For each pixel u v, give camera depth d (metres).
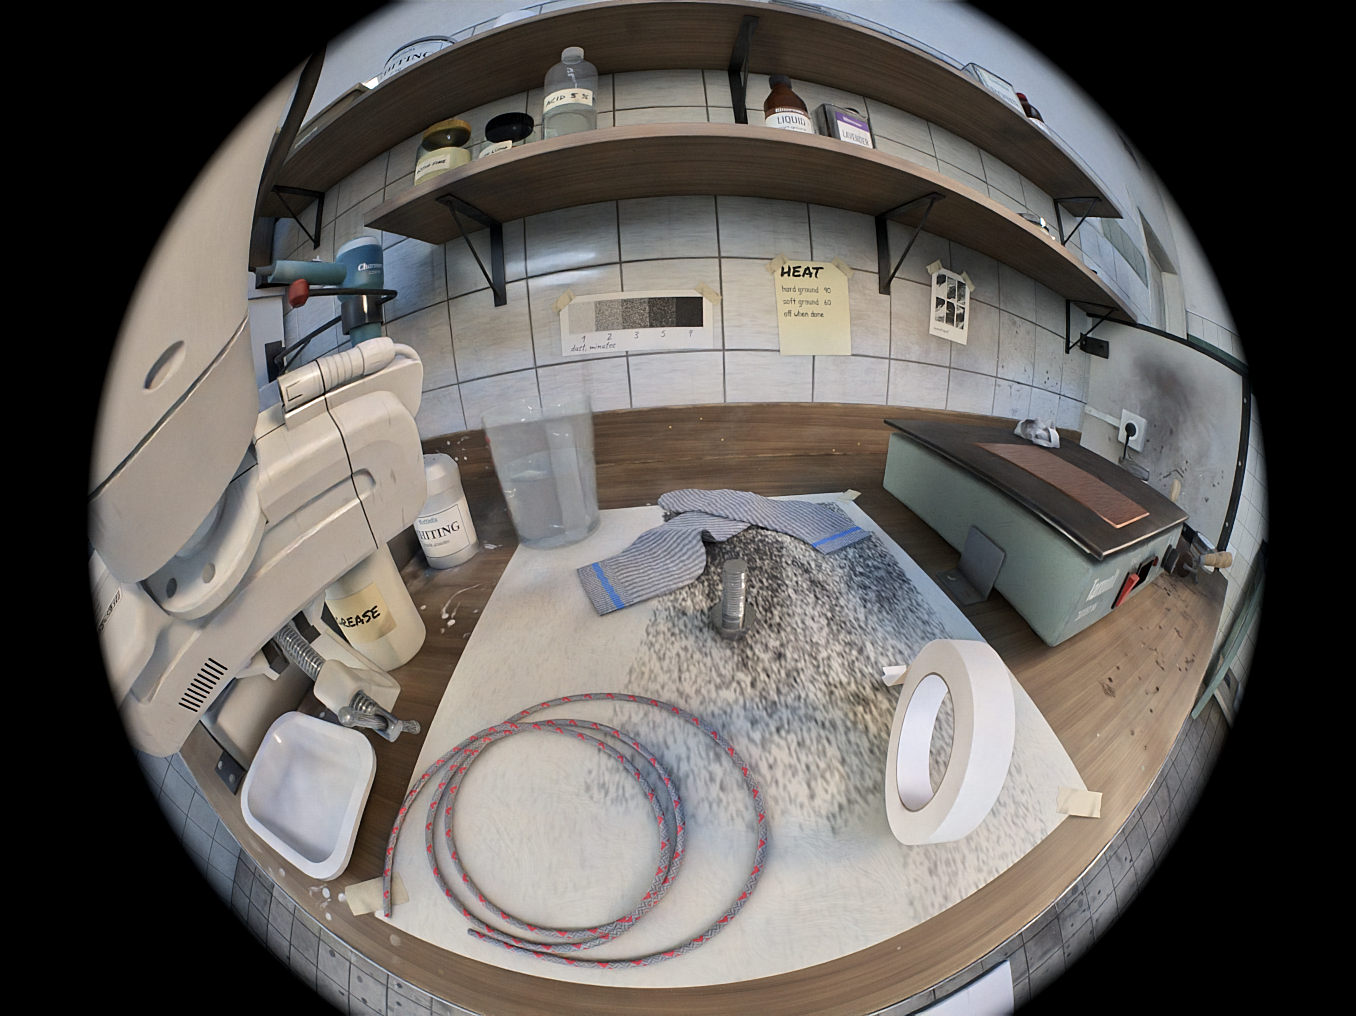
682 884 0.107
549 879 0.106
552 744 0.177
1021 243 0.294
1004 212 0.239
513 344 0.520
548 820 0.135
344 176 0.273
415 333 0.489
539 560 0.352
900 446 0.380
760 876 0.108
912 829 0.090
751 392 0.575
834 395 0.577
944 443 0.308
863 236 0.443
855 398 0.579
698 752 0.172
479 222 0.380
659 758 0.170
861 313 0.509
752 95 0.313
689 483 0.512
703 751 0.173
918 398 0.575
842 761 0.156
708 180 0.363
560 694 0.210
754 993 0.054
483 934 0.070
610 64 0.252
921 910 0.069
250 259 0.229
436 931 0.063
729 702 0.201
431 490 0.306
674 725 0.189
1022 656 0.183
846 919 0.079
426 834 0.110
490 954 0.062
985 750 0.074
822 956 0.065
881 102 0.282
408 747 0.160
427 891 0.082
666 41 0.201
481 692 0.207
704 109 0.334
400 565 0.335
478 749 0.165
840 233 0.444
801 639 0.241
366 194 0.324
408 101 0.175
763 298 0.503
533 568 0.339
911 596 0.266
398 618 0.215
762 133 0.238
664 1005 0.051
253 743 0.094
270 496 0.060
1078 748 0.099
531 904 0.092
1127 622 0.157
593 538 0.386
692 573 0.315
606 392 0.568
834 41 0.149
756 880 0.104
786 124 0.264
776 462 0.575
